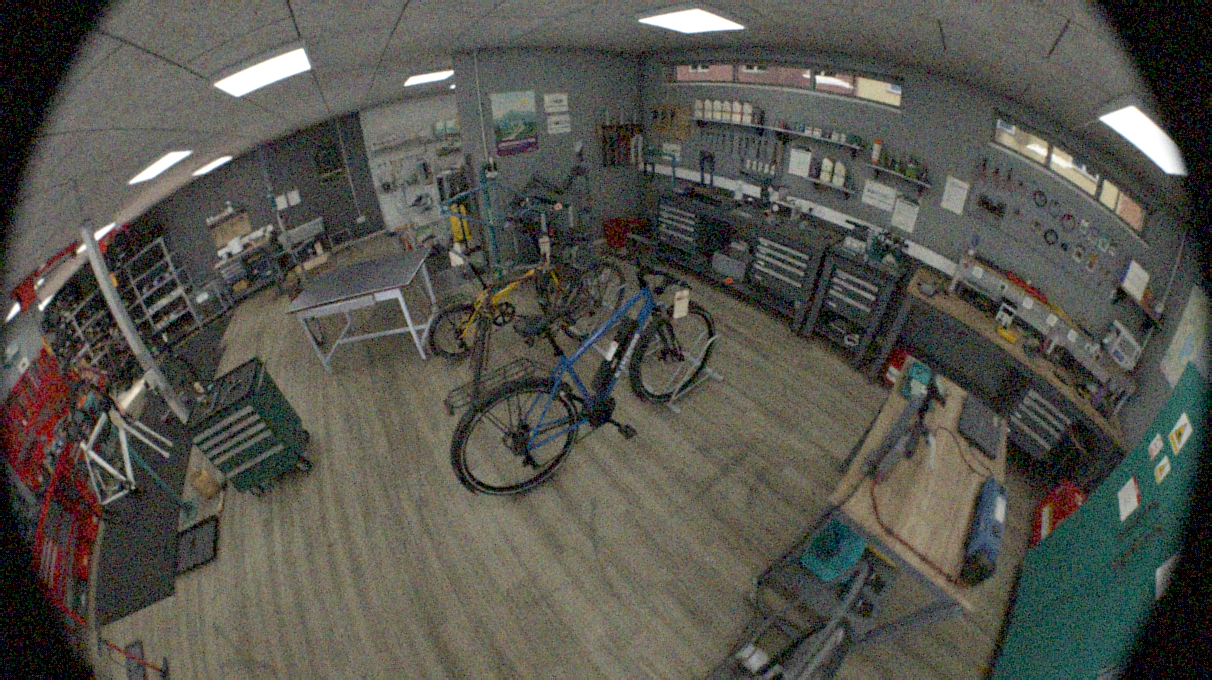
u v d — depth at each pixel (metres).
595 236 4.665
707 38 2.421
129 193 1.111
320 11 0.758
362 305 2.390
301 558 1.418
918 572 0.659
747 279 3.516
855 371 2.568
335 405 2.442
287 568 1.342
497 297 2.773
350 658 1.044
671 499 1.847
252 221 4.240
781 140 2.764
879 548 0.776
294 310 2.272
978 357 1.999
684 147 3.791
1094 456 0.826
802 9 1.227
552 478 1.981
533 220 3.974
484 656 1.184
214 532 1.330
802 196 2.945
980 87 1.095
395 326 3.340
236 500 1.613
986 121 1.207
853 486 0.884
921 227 2.108
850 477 0.910
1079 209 0.780
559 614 1.369
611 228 4.481
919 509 0.770
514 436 1.762
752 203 3.344
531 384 1.636
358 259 5.136
